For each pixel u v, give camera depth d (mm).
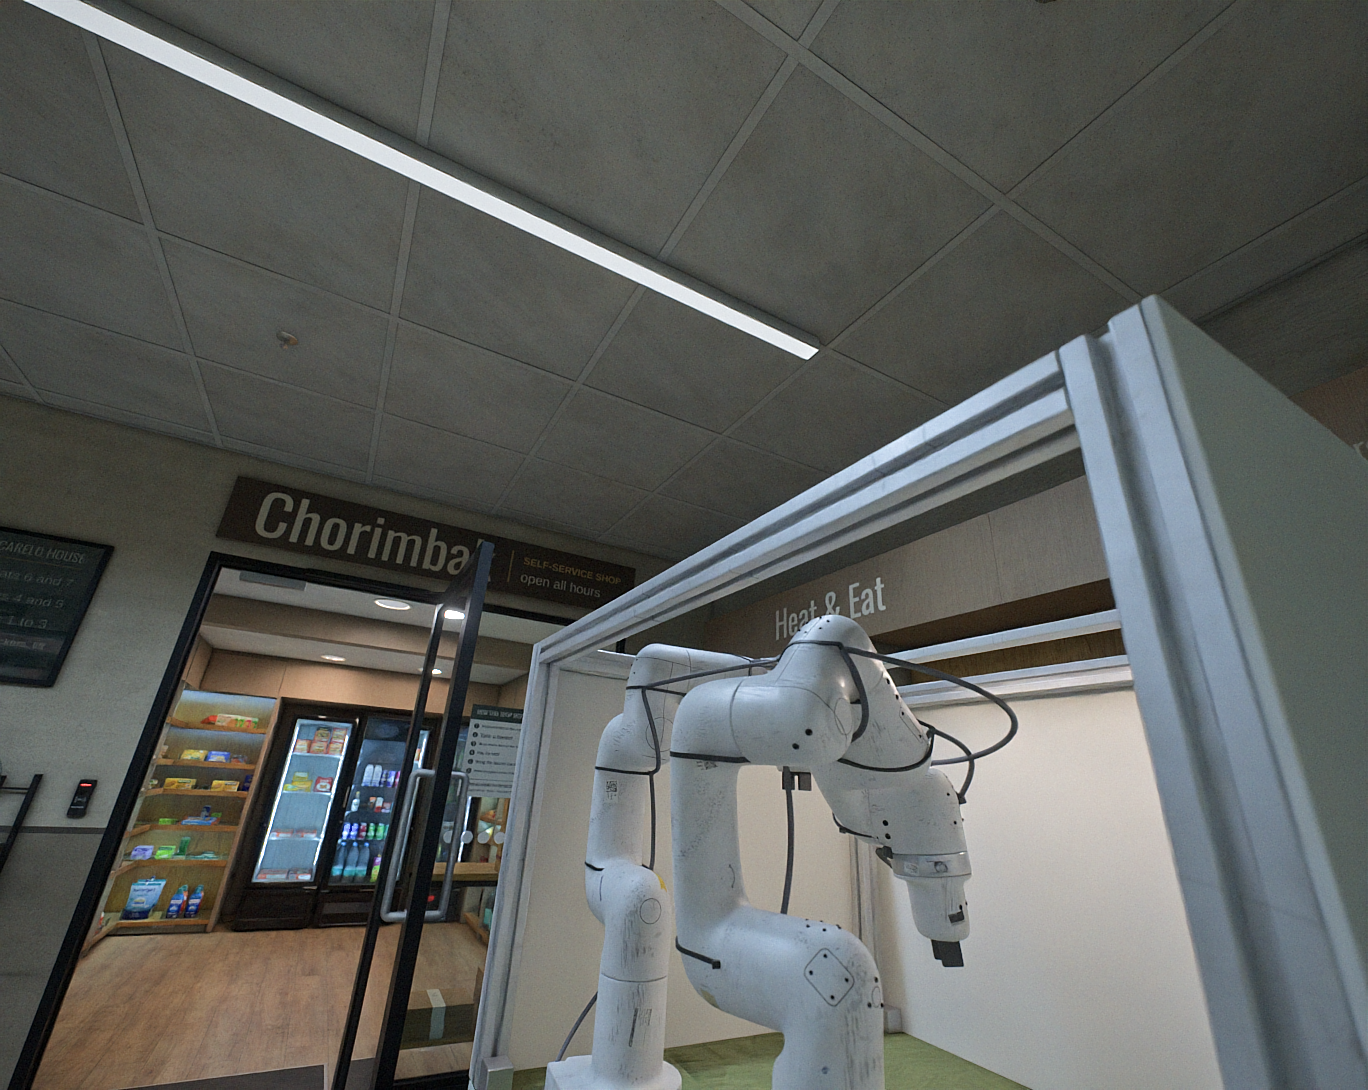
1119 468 284
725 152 1327
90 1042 2848
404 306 1824
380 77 1227
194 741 5408
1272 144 1249
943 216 1444
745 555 549
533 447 2544
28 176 1485
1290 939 201
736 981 476
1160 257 1515
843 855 1290
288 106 1244
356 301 1816
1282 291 1553
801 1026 432
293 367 2133
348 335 1960
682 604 687
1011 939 1012
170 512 2546
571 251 1547
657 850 1096
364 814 5951
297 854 5601
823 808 1301
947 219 1451
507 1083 818
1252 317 1597
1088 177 1336
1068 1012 918
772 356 1938
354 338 1972
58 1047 2780
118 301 1874
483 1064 832
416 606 3646
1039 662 1875
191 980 3734
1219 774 233
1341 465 366
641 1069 648
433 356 2034
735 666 786
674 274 1622
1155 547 270
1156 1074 814
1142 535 272
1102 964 895
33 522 2326
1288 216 1394
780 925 488
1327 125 1210
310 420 2451
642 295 1729
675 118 1269
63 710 2208
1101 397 299
